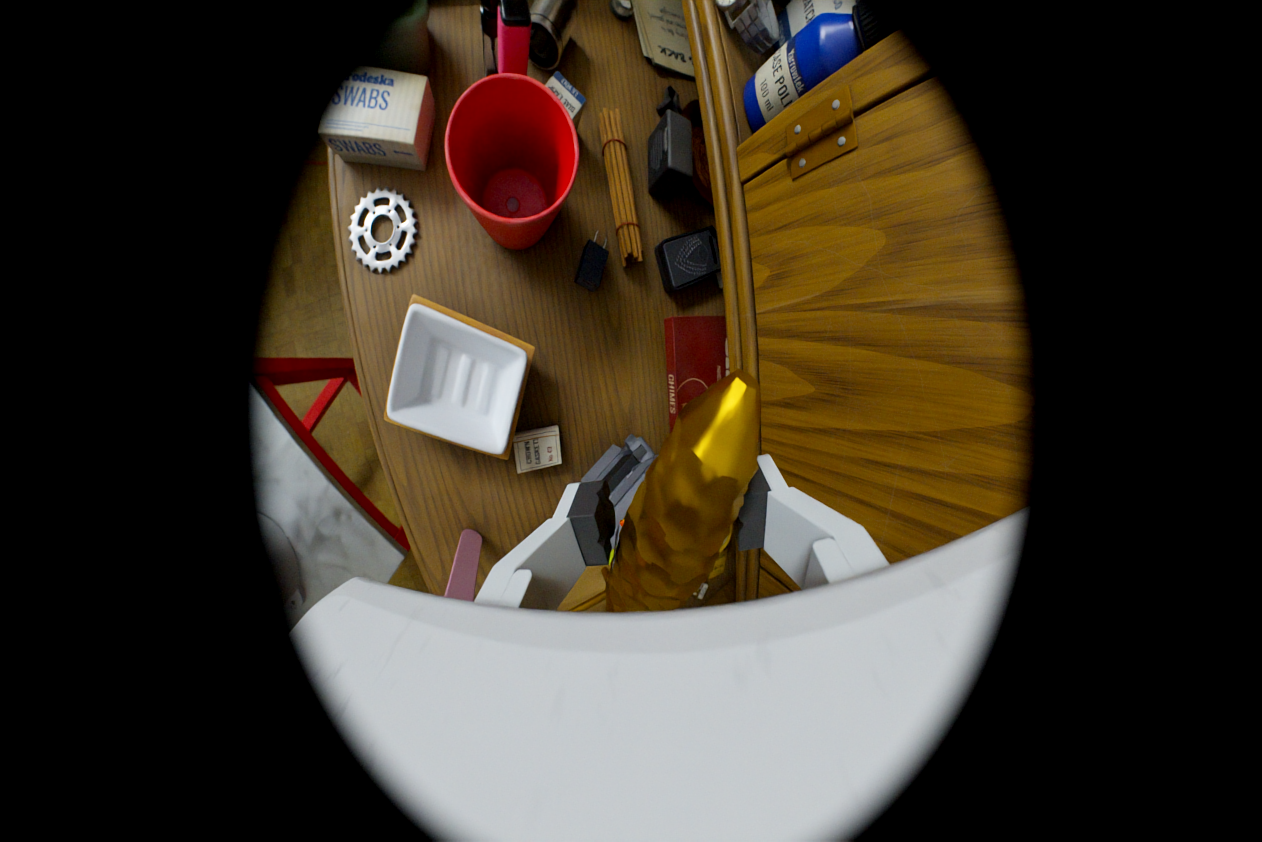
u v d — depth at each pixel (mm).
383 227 182
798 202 122
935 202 68
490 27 151
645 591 67
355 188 162
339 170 151
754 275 162
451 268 220
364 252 176
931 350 82
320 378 372
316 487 260
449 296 223
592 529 73
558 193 216
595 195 281
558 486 303
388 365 202
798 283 135
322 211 483
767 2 133
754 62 150
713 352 314
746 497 65
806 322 136
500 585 53
